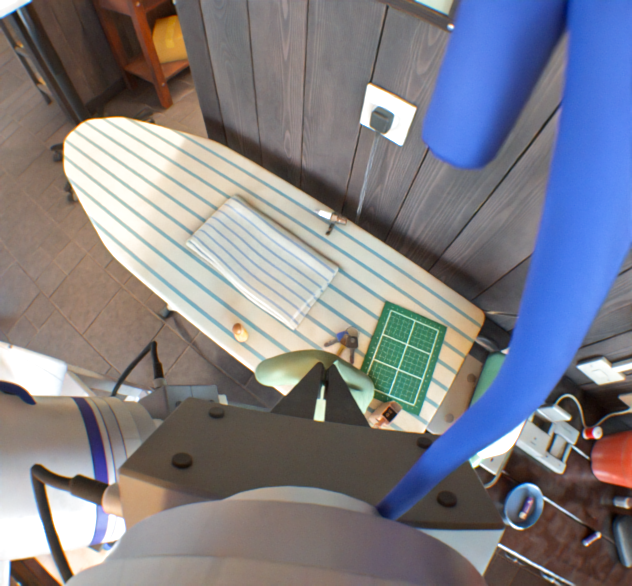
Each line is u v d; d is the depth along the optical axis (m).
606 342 0.594
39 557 0.570
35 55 1.321
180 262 0.679
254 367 0.623
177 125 1.888
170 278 0.667
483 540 0.081
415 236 0.754
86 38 1.513
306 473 0.099
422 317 0.670
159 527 0.052
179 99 1.965
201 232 0.685
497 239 0.601
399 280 0.695
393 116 0.508
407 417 0.609
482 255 0.661
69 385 0.715
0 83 2.044
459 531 0.081
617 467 0.602
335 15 0.427
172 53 1.778
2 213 1.640
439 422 0.618
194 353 1.469
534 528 0.647
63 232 1.619
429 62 0.412
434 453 0.056
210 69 0.682
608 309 0.533
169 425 0.112
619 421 0.737
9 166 1.754
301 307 0.656
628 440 0.596
